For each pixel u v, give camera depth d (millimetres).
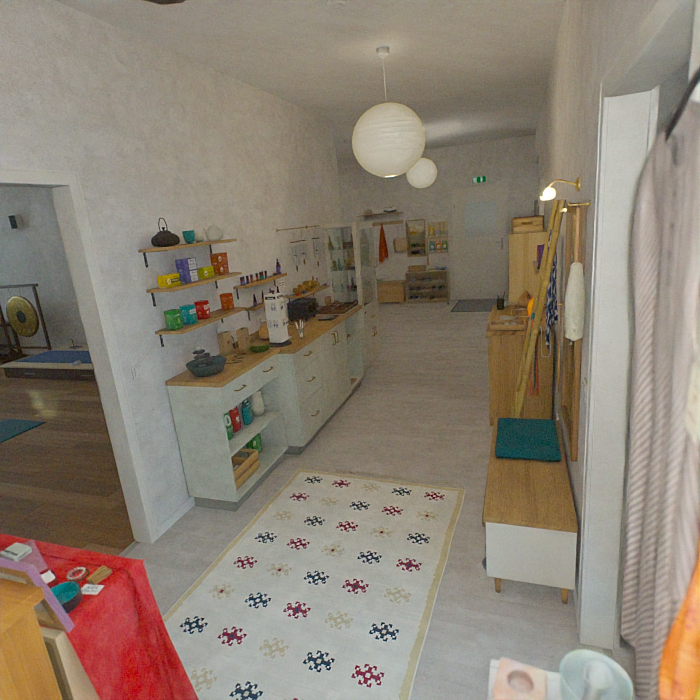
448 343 6671
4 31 2089
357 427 4272
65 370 6577
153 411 2947
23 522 3277
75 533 3098
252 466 3406
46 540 3052
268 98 4281
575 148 2345
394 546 2692
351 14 2790
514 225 4379
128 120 2752
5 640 1020
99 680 1236
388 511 3014
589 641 1989
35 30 2222
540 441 2733
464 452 3661
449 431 4030
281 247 4523
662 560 692
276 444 3809
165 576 2630
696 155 540
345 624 2204
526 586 2331
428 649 2045
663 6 857
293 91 4302
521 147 8704
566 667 884
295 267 4807
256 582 2516
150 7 2476
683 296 576
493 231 9238
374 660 2012
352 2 2636
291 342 3756
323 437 4138
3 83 2085
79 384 6366
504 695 853
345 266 5931
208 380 2953
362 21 2905
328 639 2134
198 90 3349
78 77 2439
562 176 3058
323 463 3694
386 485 3304
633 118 1454
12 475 3976
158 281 2872
